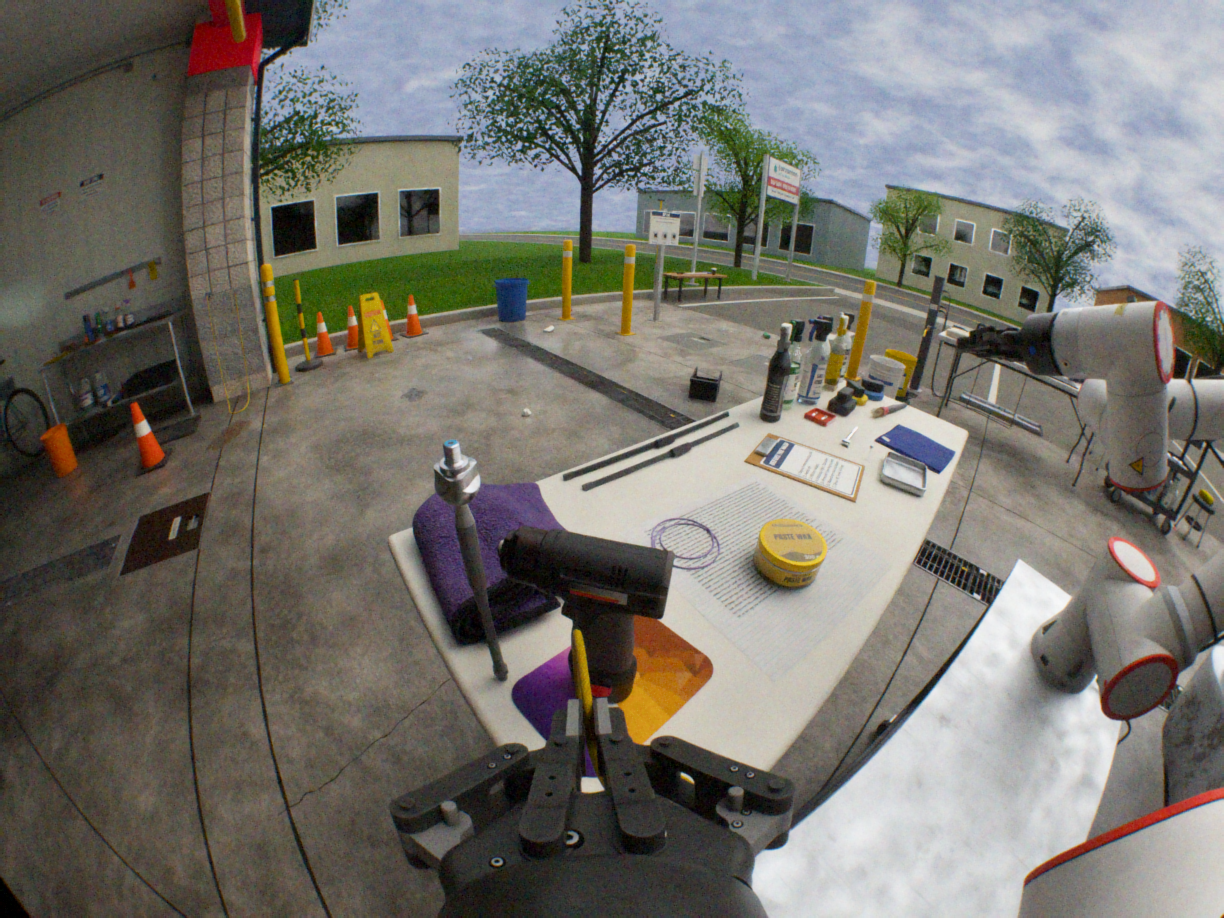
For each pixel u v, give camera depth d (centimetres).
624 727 15.3
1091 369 26.2
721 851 7.3
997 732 32.3
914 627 129.1
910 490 78.7
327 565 141.0
